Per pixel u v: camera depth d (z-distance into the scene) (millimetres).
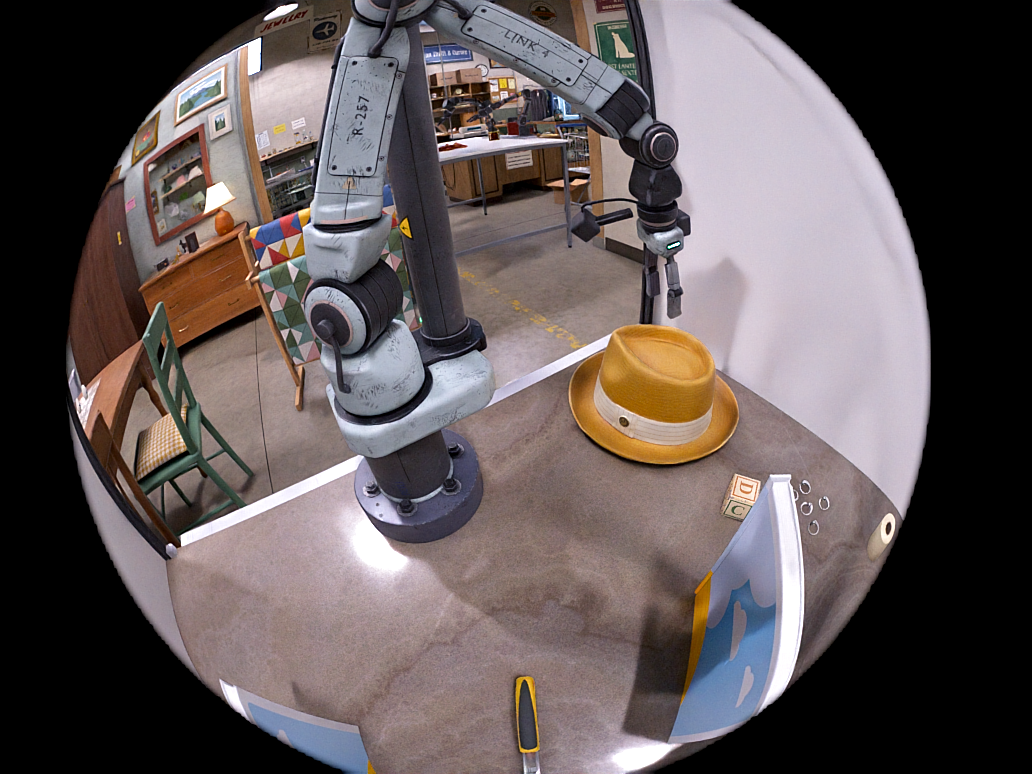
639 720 248
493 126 3318
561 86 262
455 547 463
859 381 394
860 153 236
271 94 4255
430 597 408
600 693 289
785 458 482
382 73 222
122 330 2020
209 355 2539
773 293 504
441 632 370
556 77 255
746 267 532
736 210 502
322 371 2143
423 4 182
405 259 2424
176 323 2427
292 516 512
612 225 2910
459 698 301
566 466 549
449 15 202
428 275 417
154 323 893
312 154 5224
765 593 189
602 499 496
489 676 323
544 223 3795
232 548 458
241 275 2627
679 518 450
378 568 443
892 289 289
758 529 238
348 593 413
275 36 3555
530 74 258
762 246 489
